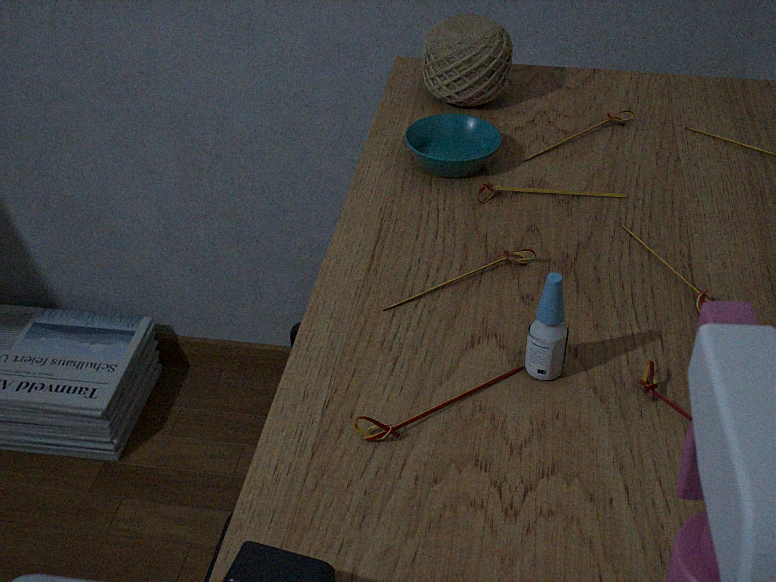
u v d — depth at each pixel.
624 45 1.379
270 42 1.456
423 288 0.708
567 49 1.395
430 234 0.762
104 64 1.519
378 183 0.820
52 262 1.768
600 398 0.620
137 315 1.813
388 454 0.583
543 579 0.514
